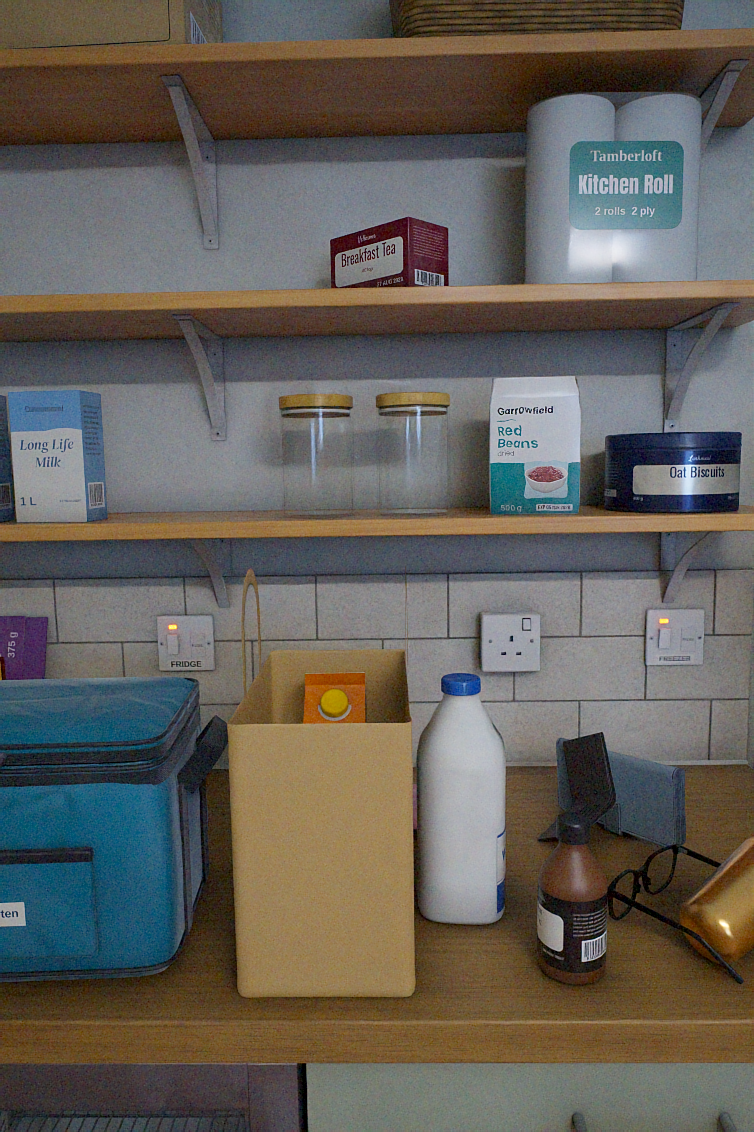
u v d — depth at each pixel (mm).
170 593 1261
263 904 725
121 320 1056
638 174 996
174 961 792
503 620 1219
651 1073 724
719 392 1215
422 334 1214
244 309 995
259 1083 739
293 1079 737
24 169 1196
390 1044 704
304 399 1025
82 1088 743
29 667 1253
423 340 1215
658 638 1245
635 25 962
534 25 959
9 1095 745
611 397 1219
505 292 977
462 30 960
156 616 1266
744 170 1176
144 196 1197
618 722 1272
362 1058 706
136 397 1234
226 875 955
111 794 729
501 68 980
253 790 712
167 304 987
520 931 832
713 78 1015
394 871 718
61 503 1052
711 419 1220
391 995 732
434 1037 702
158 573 1266
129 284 1213
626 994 732
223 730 833
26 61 956
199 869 888
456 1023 701
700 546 1114
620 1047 700
